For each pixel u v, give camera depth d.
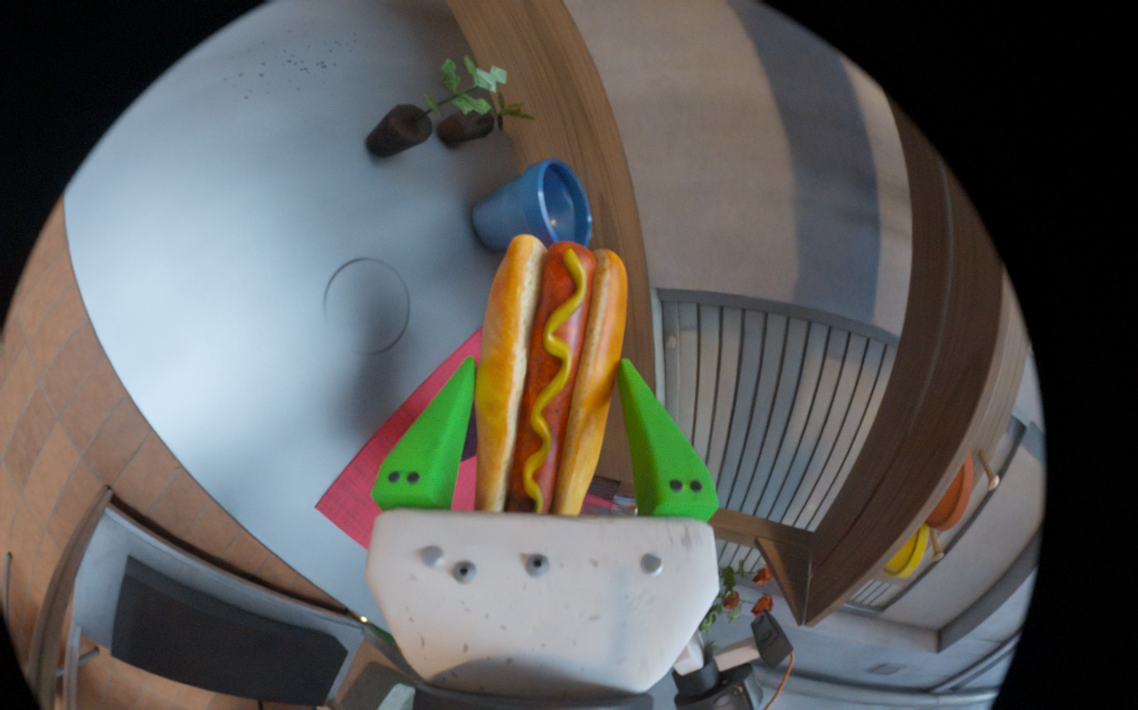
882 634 0.535
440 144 0.188
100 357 0.293
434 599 0.075
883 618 0.561
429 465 0.103
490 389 0.140
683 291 0.456
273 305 0.145
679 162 0.241
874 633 0.560
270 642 0.674
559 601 0.073
